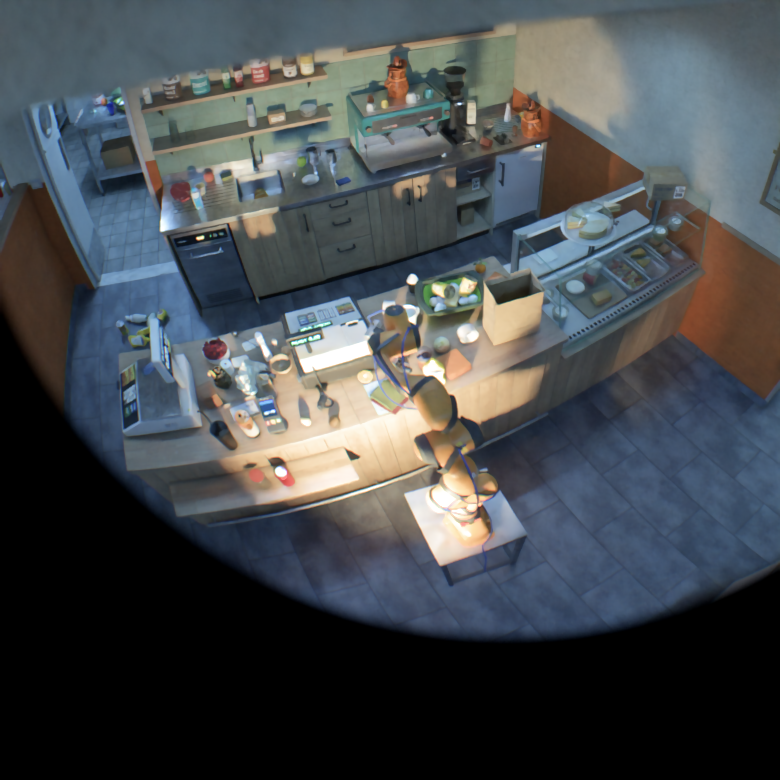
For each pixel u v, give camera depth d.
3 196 2.272
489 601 1.378
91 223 3.139
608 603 1.338
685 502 1.908
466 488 1.125
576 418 2.572
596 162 3.729
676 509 1.872
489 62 4.339
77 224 2.798
